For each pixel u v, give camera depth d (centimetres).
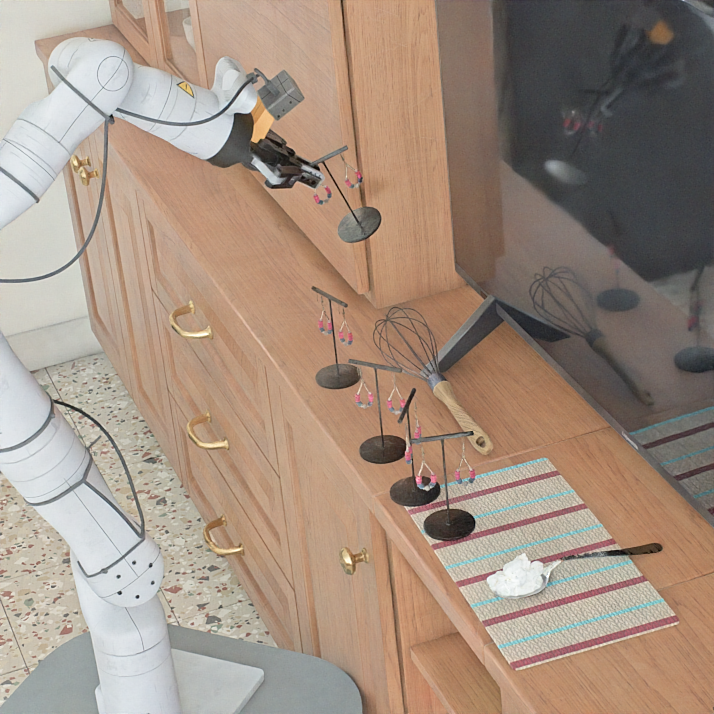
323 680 262.1
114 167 330.7
